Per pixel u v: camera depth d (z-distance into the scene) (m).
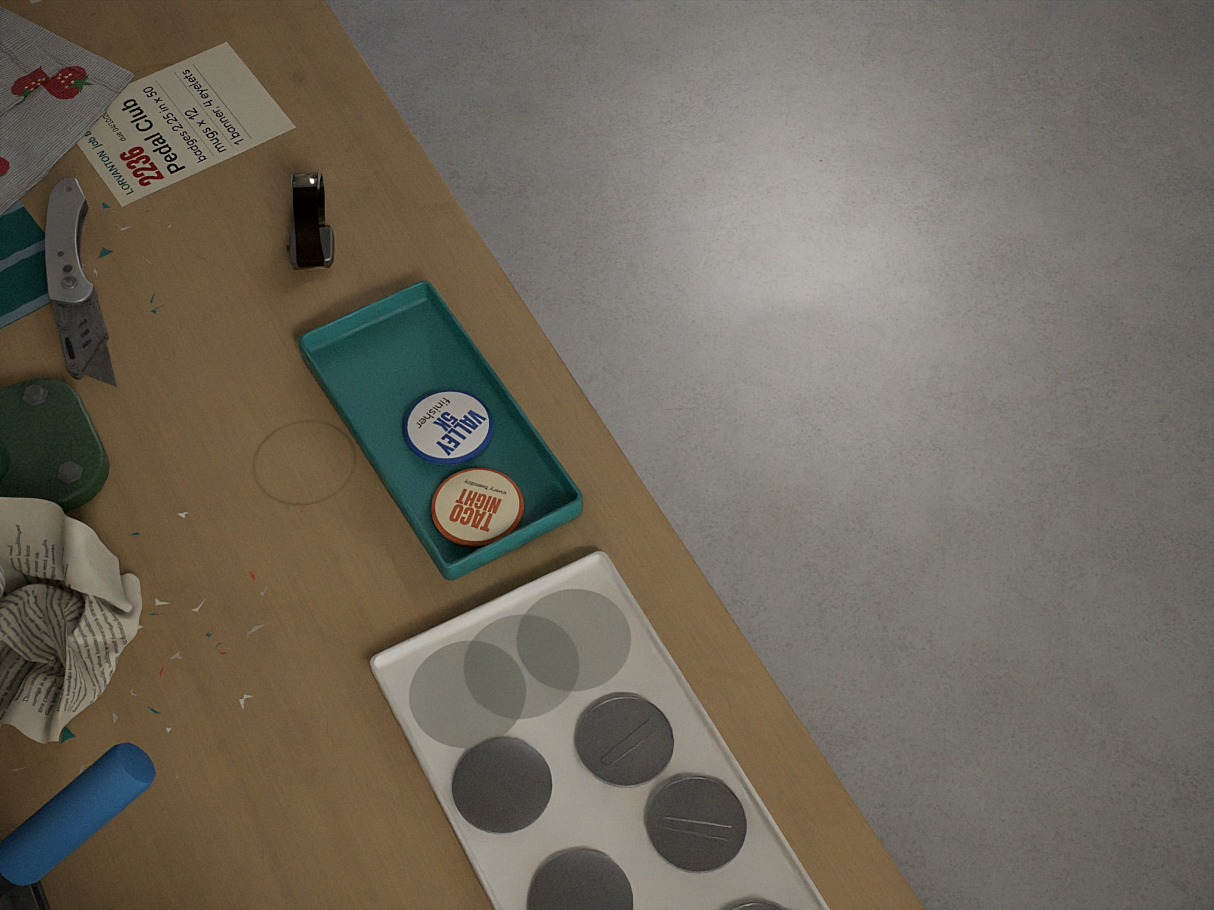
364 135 1.229
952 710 1.959
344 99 1.249
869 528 2.093
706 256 2.332
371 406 1.093
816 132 2.462
